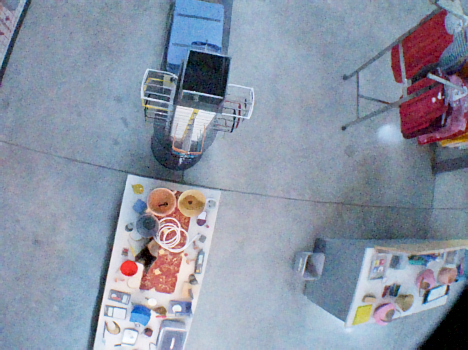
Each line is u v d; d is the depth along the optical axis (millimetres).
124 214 1770
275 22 3104
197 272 1658
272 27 3088
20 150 2771
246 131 2814
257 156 2754
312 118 2840
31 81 2944
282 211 2620
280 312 2355
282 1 3175
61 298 2414
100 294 2434
